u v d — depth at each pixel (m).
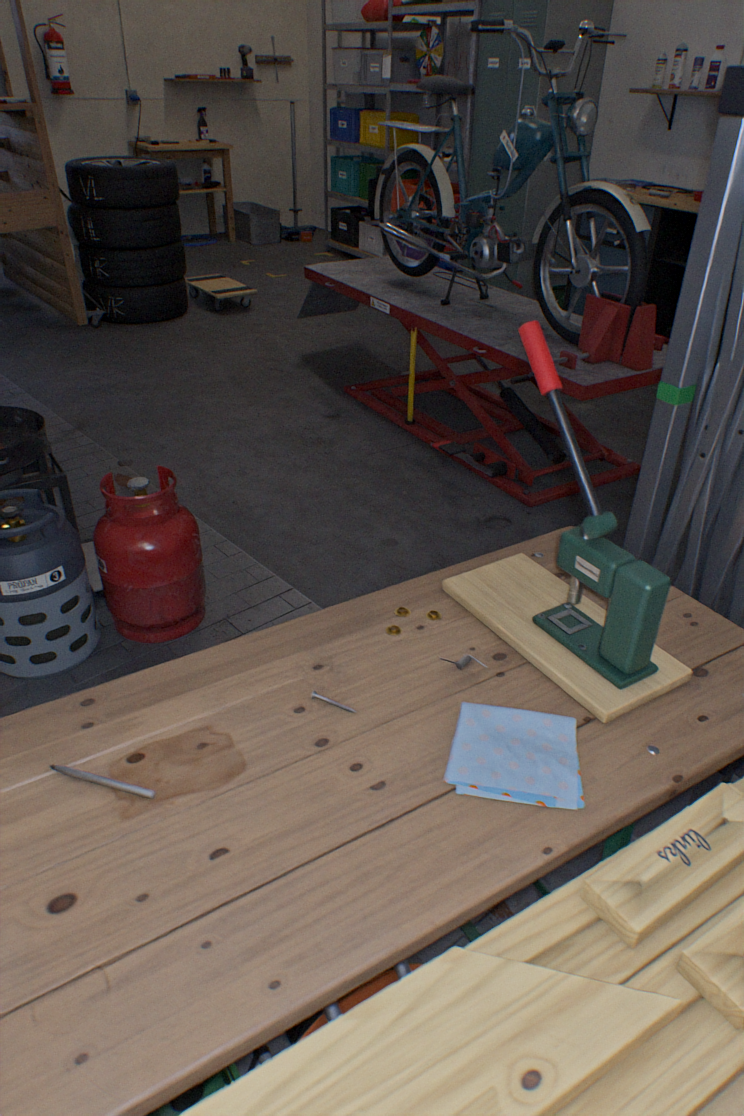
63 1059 0.627
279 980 0.684
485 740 0.927
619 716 0.972
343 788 0.867
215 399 3.952
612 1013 0.558
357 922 0.732
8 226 4.345
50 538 1.993
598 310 2.826
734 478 1.363
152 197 4.694
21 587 1.968
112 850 0.793
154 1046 0.637
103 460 3.328
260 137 7.549
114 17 6.487
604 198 2.698
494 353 2.985
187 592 2.259
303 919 0.733
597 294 2.864
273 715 0.961
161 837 0.807
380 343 4.801
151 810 0.836
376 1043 0.537
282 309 5.412
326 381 4.209
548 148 2.868
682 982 0.633
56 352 4.526
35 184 4.554
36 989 0.673
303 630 1.106
